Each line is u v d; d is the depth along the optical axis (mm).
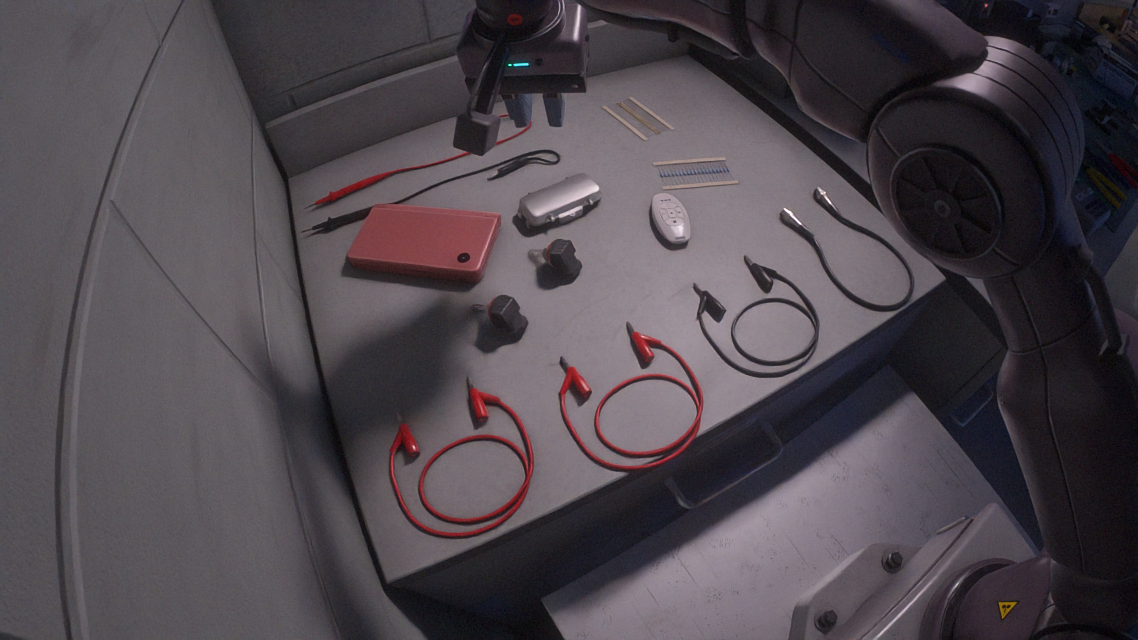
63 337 126
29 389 100
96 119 180
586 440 451
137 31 242
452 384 485
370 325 525
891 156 148
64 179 145
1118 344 120
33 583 71
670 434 453
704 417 462
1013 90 113
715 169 665
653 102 761
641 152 686
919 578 350
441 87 699
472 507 415
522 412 468
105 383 146
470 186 649
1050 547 174
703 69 827
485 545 403
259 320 375
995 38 132
